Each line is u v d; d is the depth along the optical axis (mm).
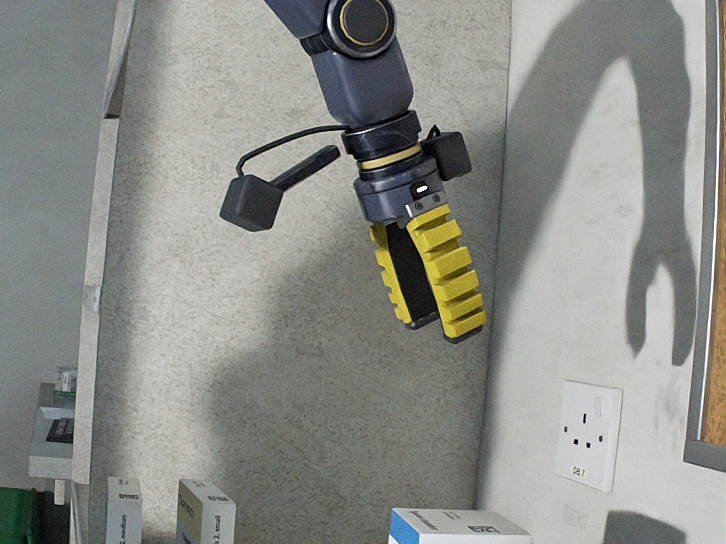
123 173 947
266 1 537
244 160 518
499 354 1044
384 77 535
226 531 758
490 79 1064
